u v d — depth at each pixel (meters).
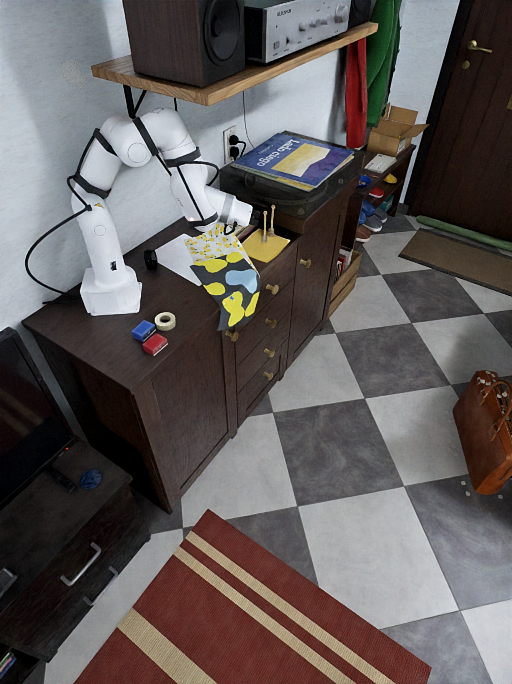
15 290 1.115
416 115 2.621
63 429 1.123
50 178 1.067
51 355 1.223
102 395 1.180
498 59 2.301
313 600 1.411
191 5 0.786
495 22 2.219
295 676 1.274
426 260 2.726
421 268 2.674
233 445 1.805
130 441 1.298
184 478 1.536
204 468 1.644
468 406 1.779
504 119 2.445
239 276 1.294
